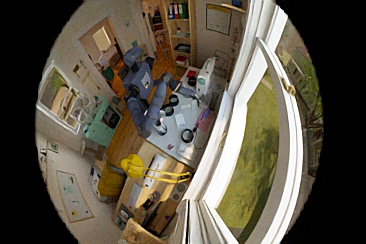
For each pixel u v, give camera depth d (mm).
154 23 2799
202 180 588
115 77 2787
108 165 761
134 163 489
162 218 685
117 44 1565
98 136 1458
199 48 1554
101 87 1526
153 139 982
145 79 815
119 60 3345
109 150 1793
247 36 297
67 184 365
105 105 1446
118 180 874
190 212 335
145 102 1229
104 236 301
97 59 3124
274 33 137
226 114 736
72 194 353
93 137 1319
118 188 904
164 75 467
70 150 885
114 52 2893
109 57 2827
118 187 891
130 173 466
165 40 3147
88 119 1314
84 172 949
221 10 649
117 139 1869
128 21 1163
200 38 1339
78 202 366
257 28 199
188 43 1533
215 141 679
